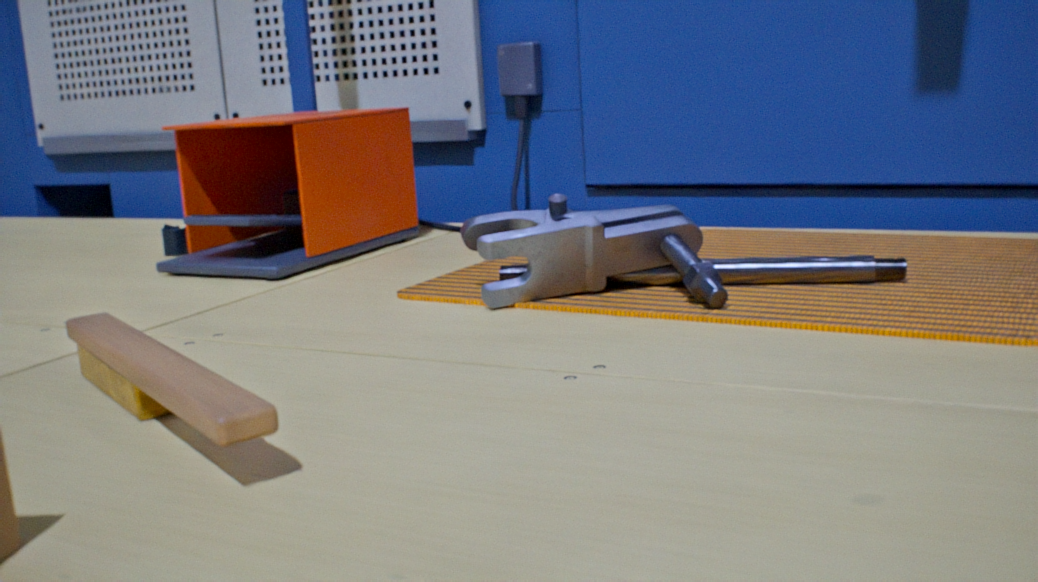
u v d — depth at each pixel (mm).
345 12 1281
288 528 400
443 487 432
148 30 1437
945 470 416
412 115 1269
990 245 857
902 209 1046
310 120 930
